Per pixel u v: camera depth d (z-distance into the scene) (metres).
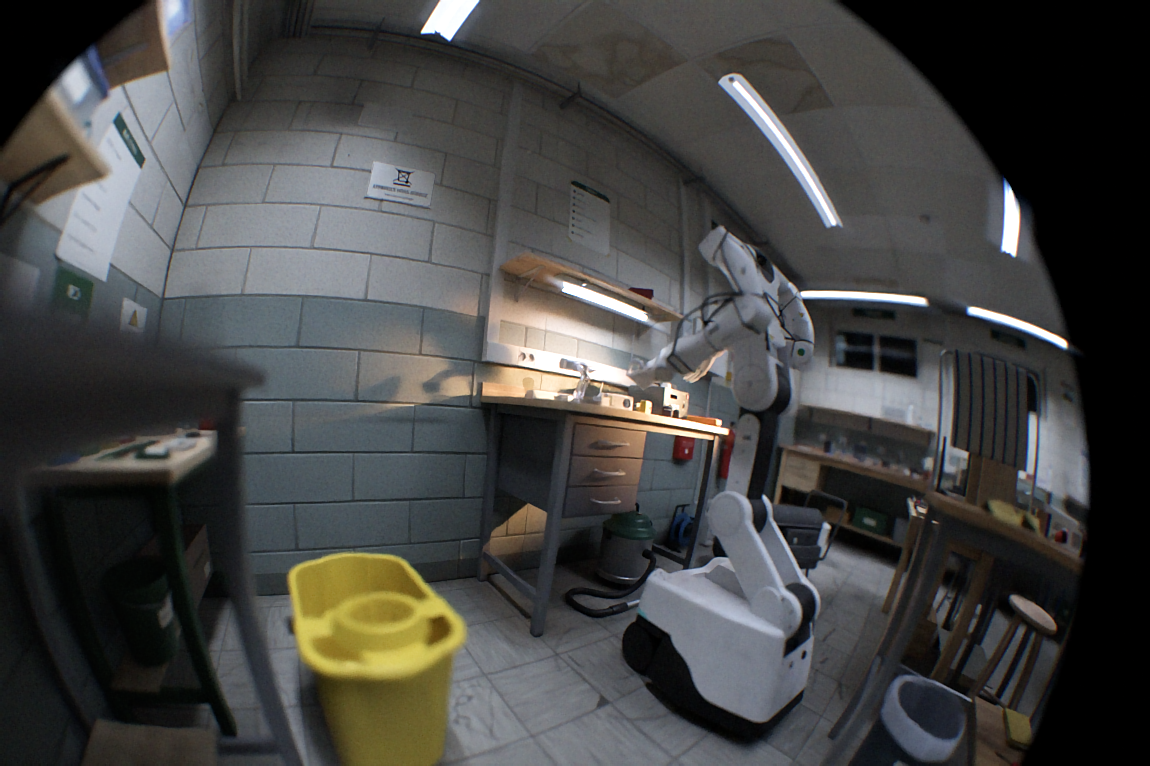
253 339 1.171
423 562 1.734
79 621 0.438
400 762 0.687
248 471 1.282
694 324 2.117
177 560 0.563
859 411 2.773
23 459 0.054
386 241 1.296
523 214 1.520
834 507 3.009
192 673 0.845
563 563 2.178
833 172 1.048
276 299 1.170
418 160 1.229
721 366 2.303
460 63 1.083
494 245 1.484
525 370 1.739
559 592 1.786
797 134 0.926
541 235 1.592
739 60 0.597
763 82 0.669
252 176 0.939
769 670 0.754
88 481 0.402
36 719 0.185
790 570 0.920
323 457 1.416
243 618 0.502
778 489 3.353
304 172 1.038
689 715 0.942
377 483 1.547
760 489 1.011
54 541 0.392
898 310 2.018
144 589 0.596
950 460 1.691
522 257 1.346
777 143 0.937
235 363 0.294
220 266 1.017
